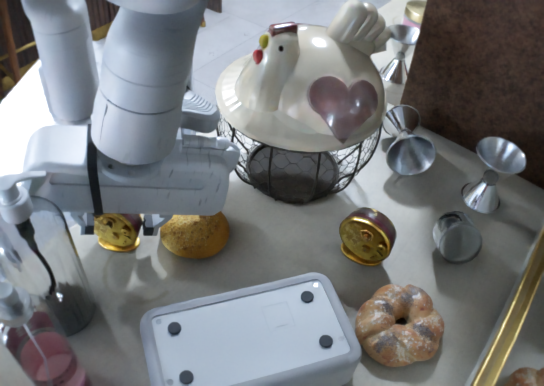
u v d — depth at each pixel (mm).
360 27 518
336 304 464
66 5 720
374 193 637
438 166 680
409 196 637
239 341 433
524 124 628
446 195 643
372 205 623
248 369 416
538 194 656
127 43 346
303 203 618
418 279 551
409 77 701
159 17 364
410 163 666
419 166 660
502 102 631
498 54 596
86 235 563
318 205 617
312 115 501
